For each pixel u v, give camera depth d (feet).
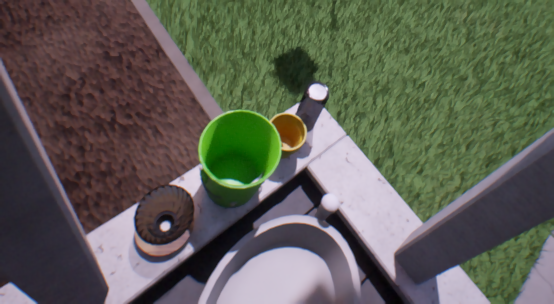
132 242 2.668
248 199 2.956
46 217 1.370
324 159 3.469
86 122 5.701
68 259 1.719
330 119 3.776
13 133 0.999
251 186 2.553
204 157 2.845
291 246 3.082
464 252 2.433
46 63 6.173
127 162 5.467
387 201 3.349
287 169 3.316
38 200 1.269
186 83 6.561
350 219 3.161
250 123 2.996
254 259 2.955
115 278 2.510
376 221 3.205
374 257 3.042
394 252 3.050
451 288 2.997
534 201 1.940
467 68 8.541
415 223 3.278
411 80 7.997
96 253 2.574
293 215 3.003
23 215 1.269
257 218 3.191
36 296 1.753
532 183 1.916
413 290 2.918
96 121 5.749
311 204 3.384
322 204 2.982
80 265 1.851
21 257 1.438
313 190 3.474
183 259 2.688
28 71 6.005
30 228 1.348
